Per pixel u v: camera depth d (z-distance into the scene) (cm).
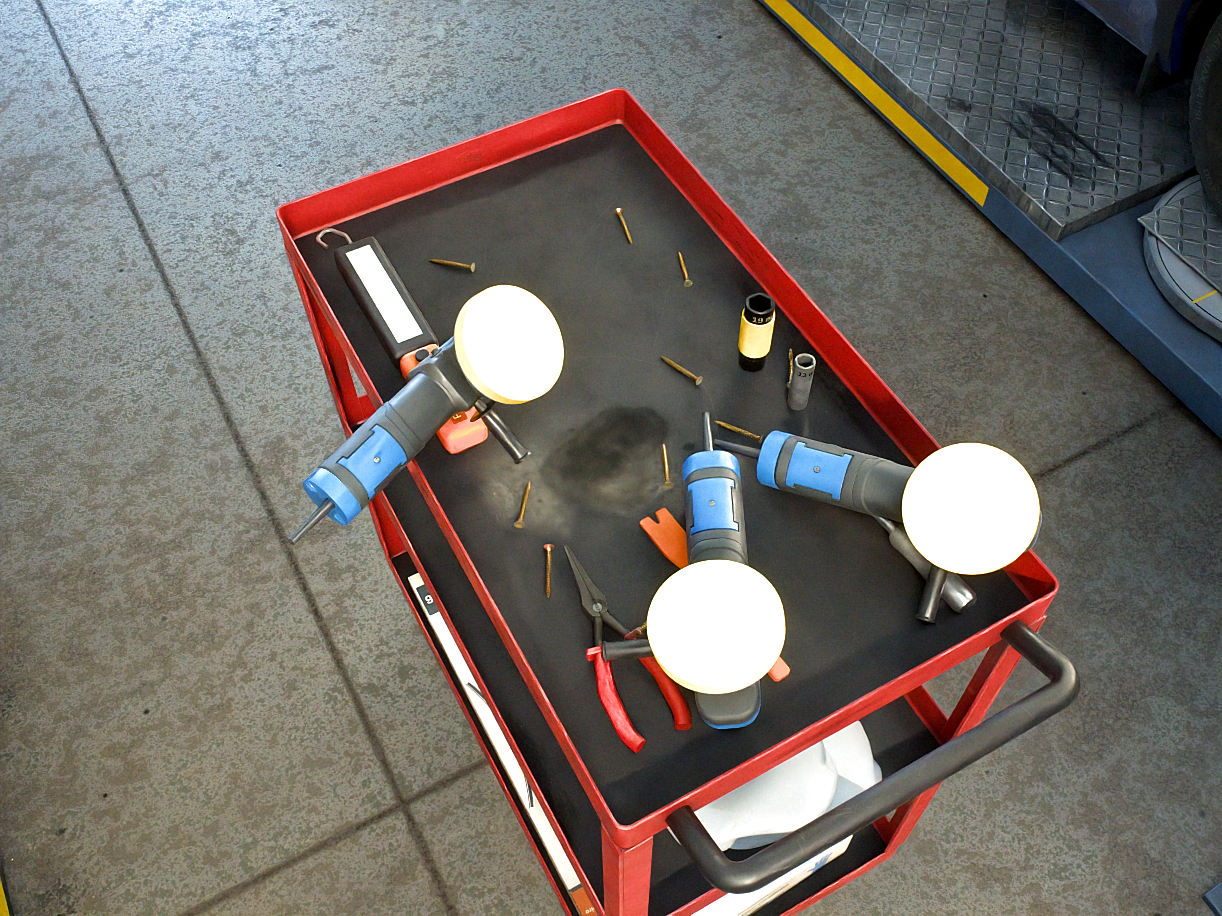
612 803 90.9
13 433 211.8
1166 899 164.6
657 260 124.8
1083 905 164.2
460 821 171.0
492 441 111.0
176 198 247.4
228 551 197.5
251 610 191.0
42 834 170.0
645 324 119.5
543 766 127.4
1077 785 174.1
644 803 90.9
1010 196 229.0
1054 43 251.9
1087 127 235.9
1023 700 90.2
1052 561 196.2
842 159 254.4
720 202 123.9
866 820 85.0
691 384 115.0
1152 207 228.6
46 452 209.3
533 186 131.5
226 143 257.5
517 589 101.8
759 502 107.0
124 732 178.9
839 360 114.7
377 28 281.6
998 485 90.5
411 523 145.4
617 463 109.5
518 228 127.6
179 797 173.1
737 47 277.2
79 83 269.6
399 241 126.5
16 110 264.0
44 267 235.7
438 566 141.8
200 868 167.2
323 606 191.4
